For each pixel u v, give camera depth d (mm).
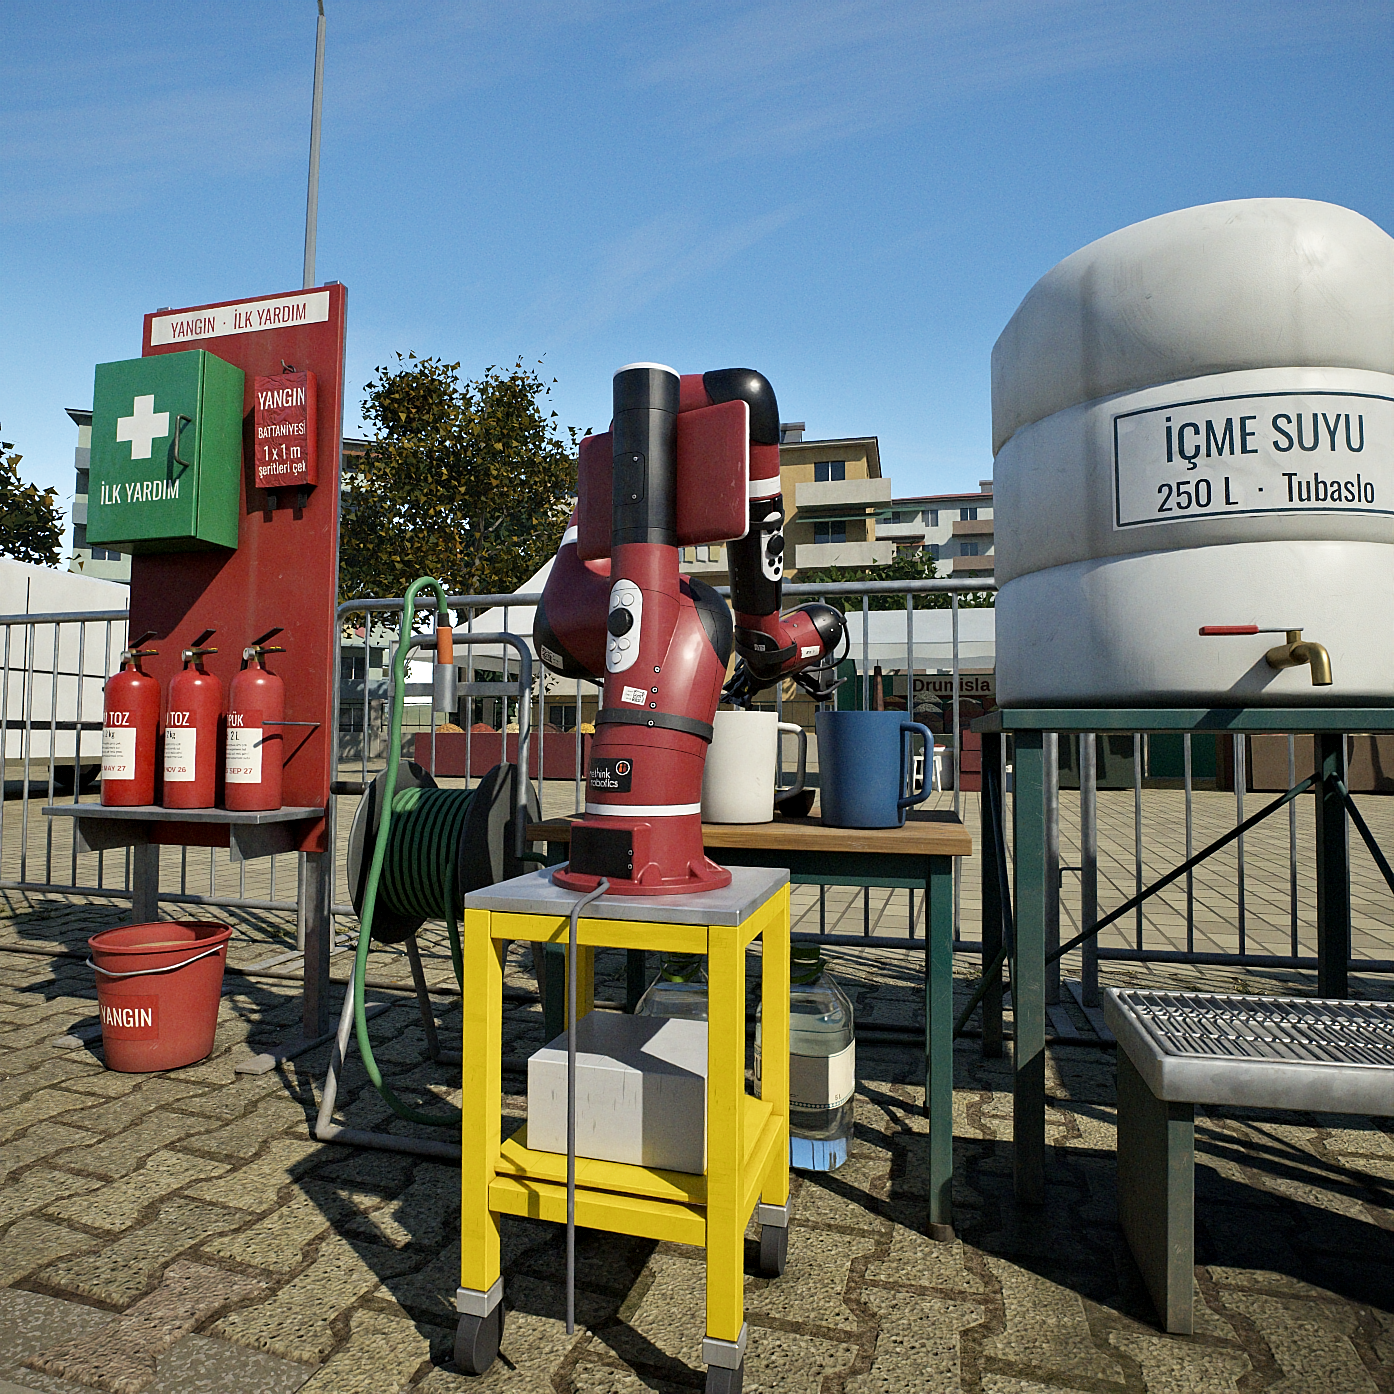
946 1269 1117
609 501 1125
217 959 1839
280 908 2764
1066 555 1405
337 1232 1195
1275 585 1224
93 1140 1445
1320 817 1768
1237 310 1254
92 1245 1145
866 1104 1638
